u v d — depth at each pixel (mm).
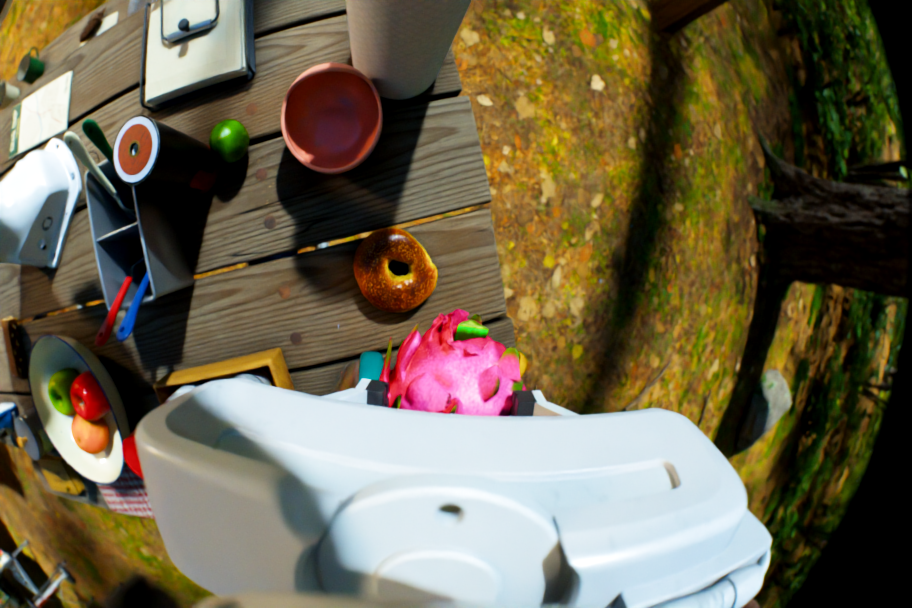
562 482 77
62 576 1023
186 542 62
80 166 415
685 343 1302
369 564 61
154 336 431
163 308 431
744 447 1273
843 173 1213
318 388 448
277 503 58
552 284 1238
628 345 1275
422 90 437
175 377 399
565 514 61
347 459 90
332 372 448
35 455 350
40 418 346
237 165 434
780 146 1353
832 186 823
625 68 1244
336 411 117
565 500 69
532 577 55
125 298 362
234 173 434
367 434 103
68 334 418
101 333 283
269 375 437
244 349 440
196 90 423
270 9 430
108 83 414
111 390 376
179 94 415
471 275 456
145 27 392
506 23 1205
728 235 1311
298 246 442
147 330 430
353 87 417
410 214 450
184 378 388
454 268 455
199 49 401
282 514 57
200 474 61
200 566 62
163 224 379
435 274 436
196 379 388
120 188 392
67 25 1068
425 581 57
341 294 447
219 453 68
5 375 403
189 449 67
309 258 443
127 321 290
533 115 1218
